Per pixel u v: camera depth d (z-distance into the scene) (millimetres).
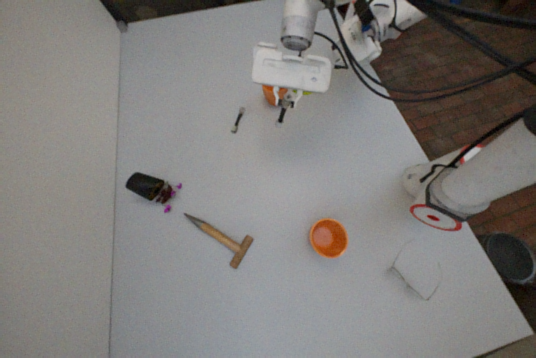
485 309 535
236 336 519
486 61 1853
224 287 561
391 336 515
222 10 1029
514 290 1047
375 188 665
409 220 624
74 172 543
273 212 639
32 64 506
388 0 556
